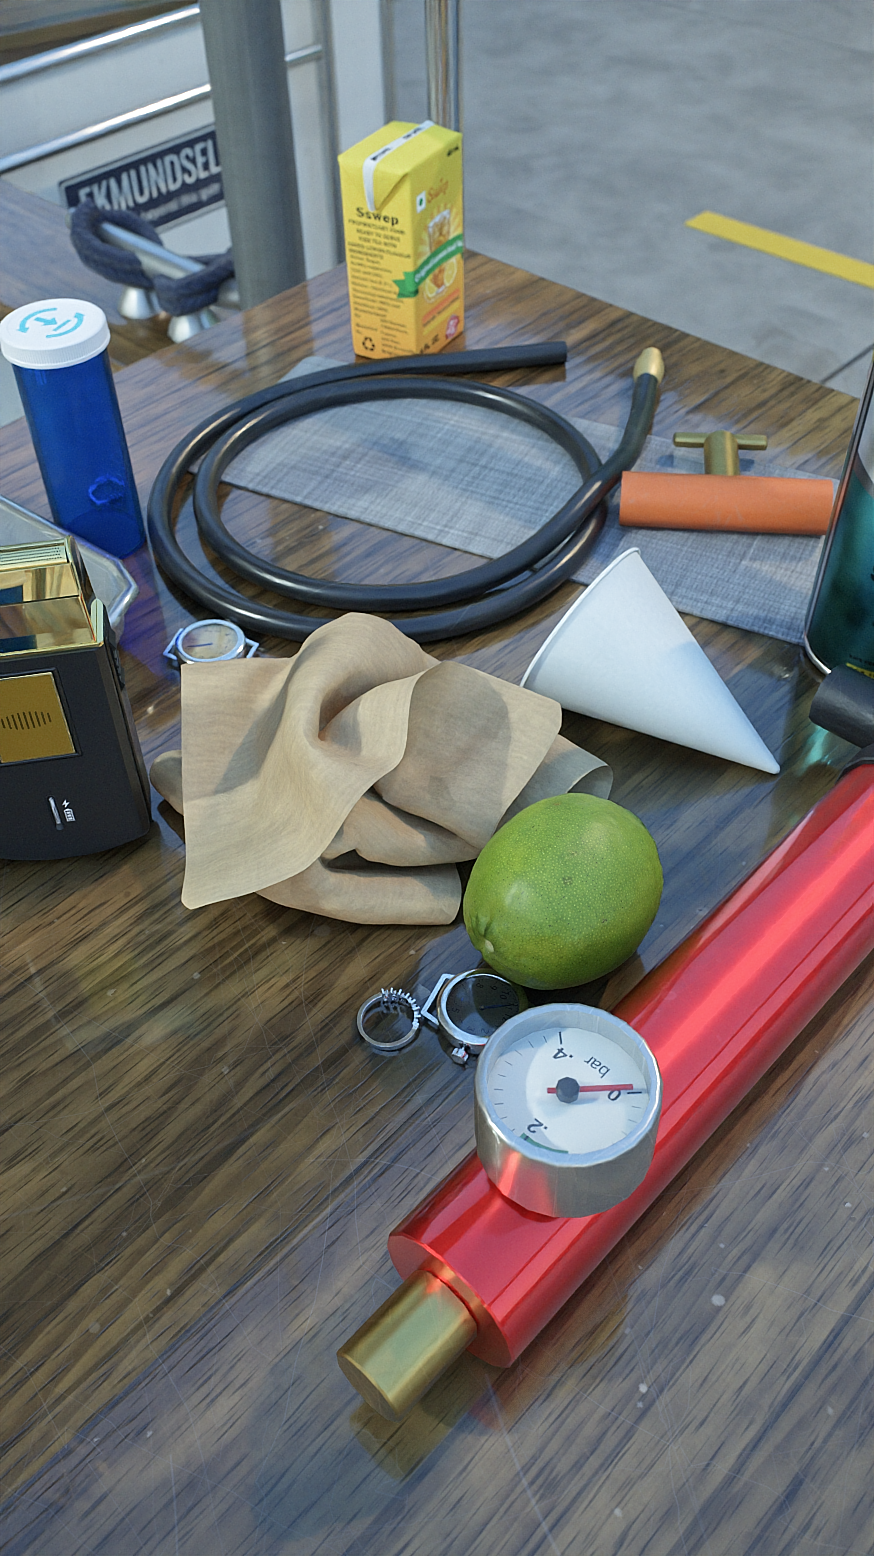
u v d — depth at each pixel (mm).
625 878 405
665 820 486
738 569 585
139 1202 387
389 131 673
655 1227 378
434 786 461
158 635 566
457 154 673
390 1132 401
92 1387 351
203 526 603
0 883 472
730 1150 394
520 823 416
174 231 1977
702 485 589
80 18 1985
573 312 755
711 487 588
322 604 571
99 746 442
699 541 600
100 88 1783
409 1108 407
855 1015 426
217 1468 337
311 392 677
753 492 586
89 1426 345
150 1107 409
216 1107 408
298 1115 406
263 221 1006
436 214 675
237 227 1016
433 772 467
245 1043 424
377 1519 328
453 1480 334
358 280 695
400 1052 420
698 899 460
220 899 428
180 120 1895
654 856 419
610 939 404
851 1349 354
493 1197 339
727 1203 383
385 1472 335
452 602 573
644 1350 355
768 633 555
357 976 441
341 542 608
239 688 486
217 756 478
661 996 381
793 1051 417
